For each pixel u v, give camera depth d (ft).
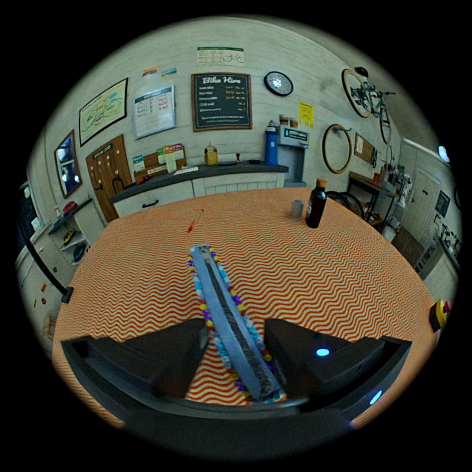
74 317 0.286
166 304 0.582
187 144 2.725
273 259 0.829
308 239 0.974
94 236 2.552
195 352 0.173
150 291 0.636
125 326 0.427
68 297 0.359
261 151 3.325
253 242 0.972
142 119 1.763
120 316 0.464
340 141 3.287
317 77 1.380
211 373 0.329
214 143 2.905
